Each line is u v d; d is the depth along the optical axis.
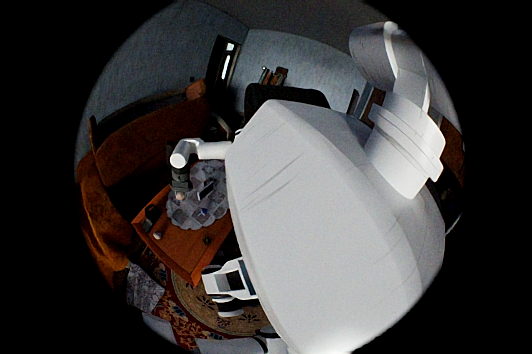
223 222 0.754
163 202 0.680
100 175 0.281
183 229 0.618
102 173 0.298
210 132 1.698
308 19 0.810
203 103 1.187
